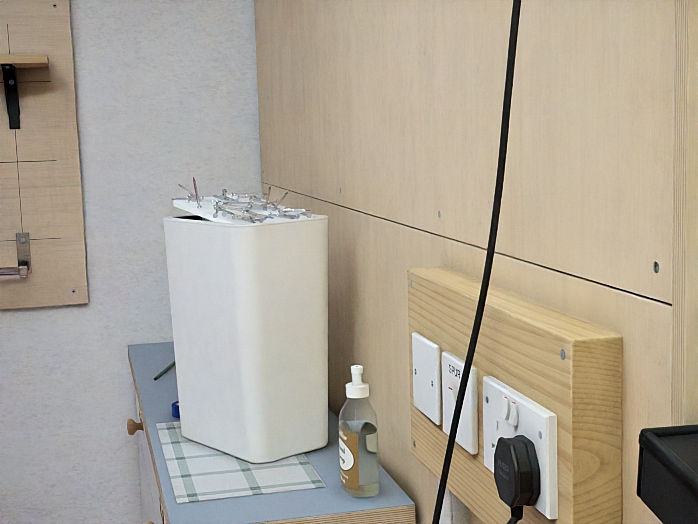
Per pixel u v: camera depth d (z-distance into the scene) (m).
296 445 1.635
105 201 2.479
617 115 0.854
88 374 2.516
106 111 2.456
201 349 1.662
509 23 1.053
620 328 0.870
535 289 1.029
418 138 1.353
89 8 2.421
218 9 2.487
